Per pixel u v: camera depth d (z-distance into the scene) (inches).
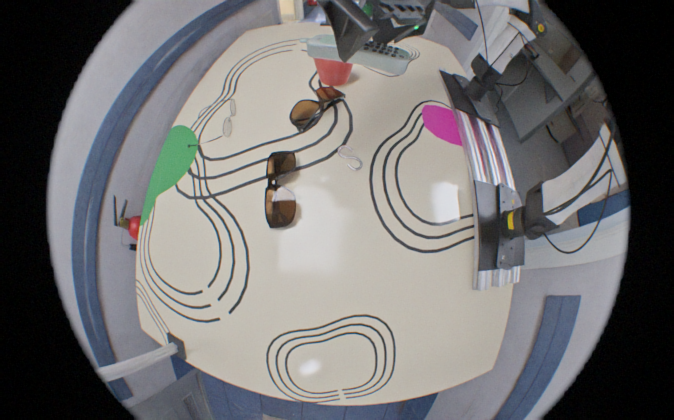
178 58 17.70
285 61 17.48
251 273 11.78
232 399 26.98
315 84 16.28
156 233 11.84
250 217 12.75
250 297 11.34
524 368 7.19
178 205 12.65
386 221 13.09
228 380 9.04
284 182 13.50
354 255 12.43
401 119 15.51
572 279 6.15
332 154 14.21
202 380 27.56
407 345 10.81
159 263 11.19
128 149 14.73
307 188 13.45
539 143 57.57
